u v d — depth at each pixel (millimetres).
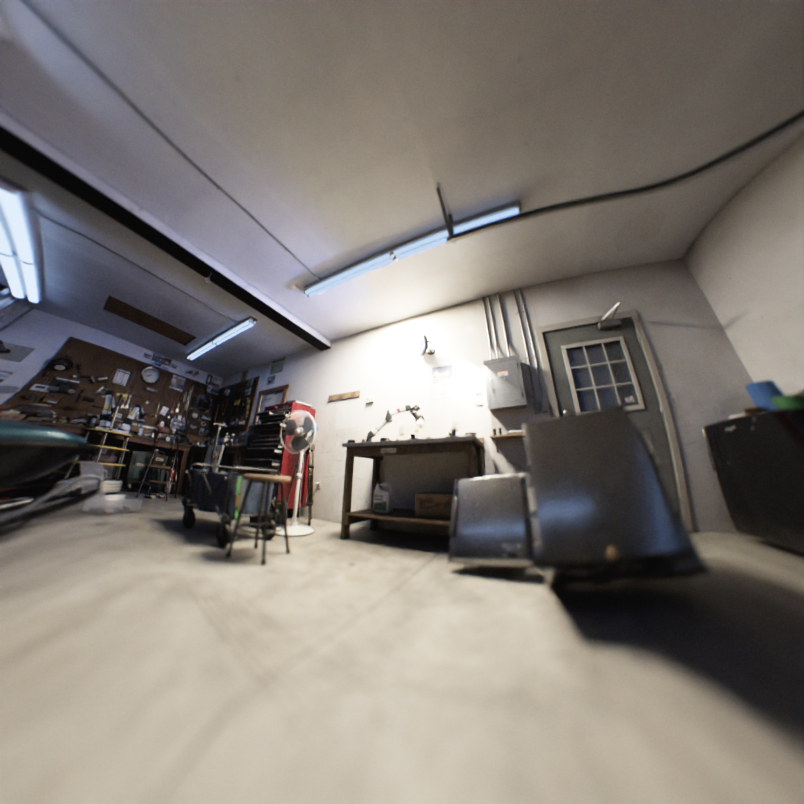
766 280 1287
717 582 764
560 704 394
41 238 1724
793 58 1005
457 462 2383
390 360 3164
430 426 2630
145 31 904
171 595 725
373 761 319
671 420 1653
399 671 534
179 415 4251
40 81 1062
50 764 370
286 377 4076
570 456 1007
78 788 343
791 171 1210
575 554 731
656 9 855
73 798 337
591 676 449
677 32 895
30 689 465
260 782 309
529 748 334
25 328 2516
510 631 706
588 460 951
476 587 1101
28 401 2455
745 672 478
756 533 1087
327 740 342
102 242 1734
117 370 3269
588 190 1519
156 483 3056
